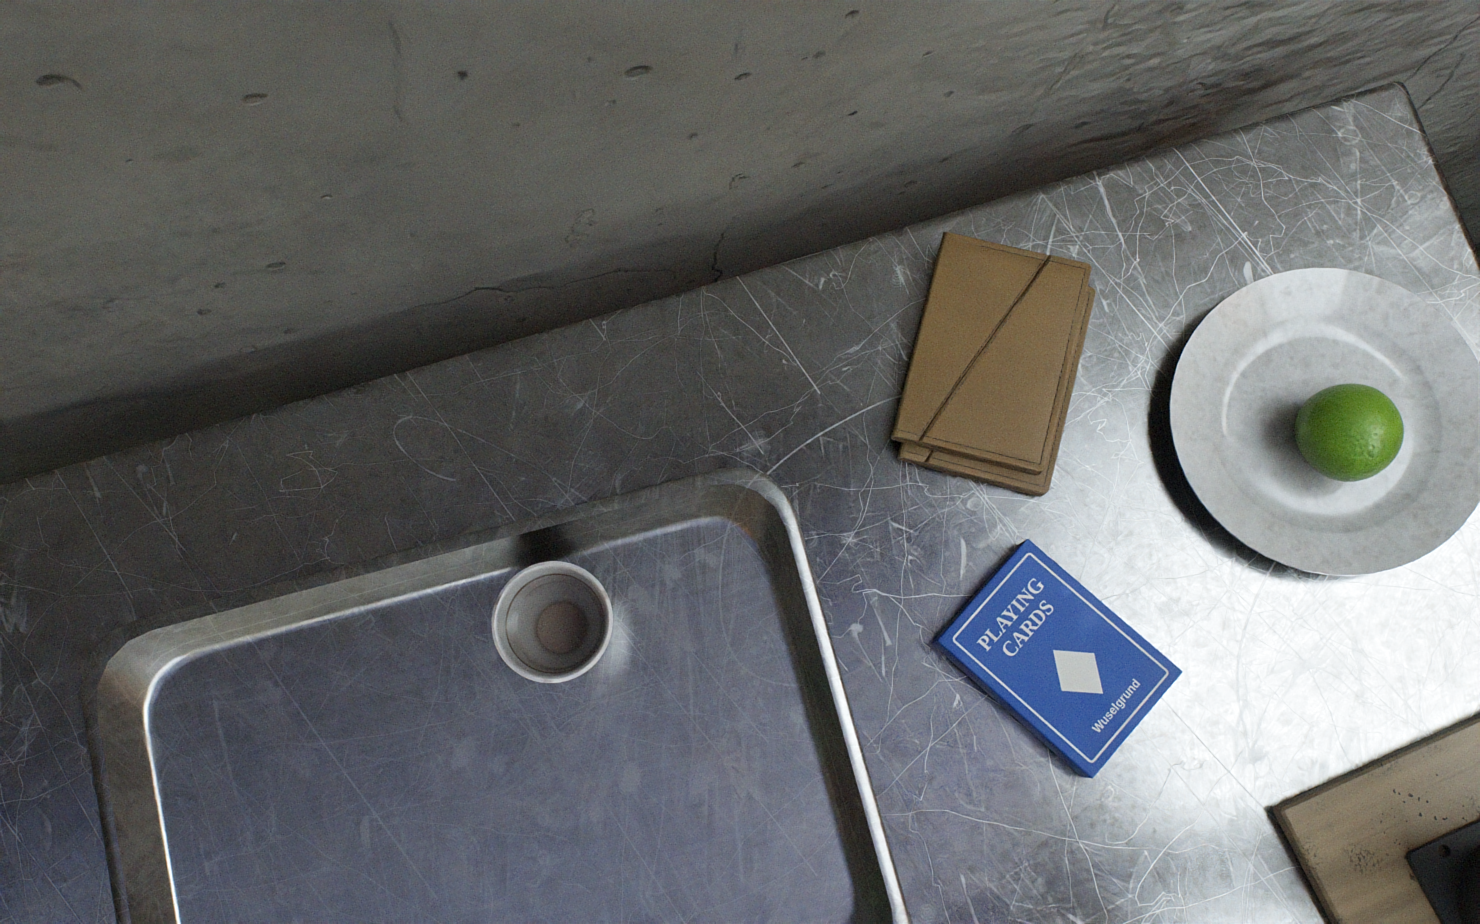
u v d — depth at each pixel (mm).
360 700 660
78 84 460
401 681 661
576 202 663
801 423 689
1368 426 636
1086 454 684
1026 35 636
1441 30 795
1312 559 656
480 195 626
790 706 657
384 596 667
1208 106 800
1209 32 697
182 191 546
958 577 673
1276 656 664
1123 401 689
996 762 655
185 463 688
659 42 542
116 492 685
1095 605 650
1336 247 704
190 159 525
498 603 627
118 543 680
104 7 426
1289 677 662
